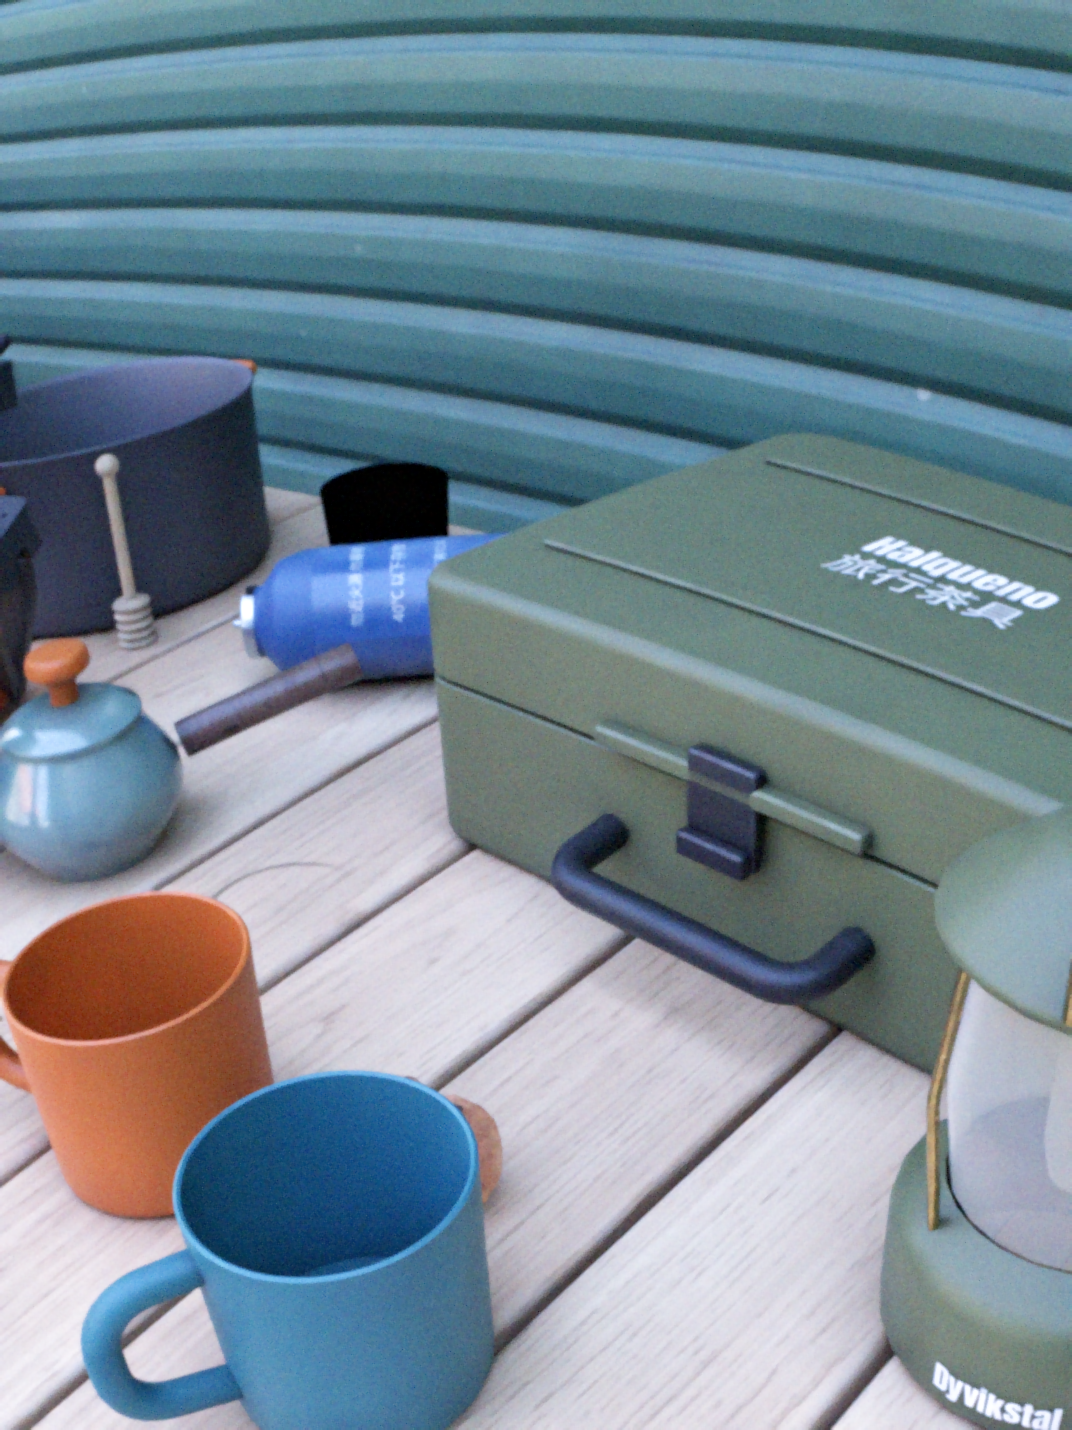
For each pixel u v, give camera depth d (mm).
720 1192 530
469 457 1188
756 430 1025
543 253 1021
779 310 949
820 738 507
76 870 651
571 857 581
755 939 584
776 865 555
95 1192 517
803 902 557
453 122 987
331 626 728
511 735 606
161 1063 479
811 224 893
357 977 609
